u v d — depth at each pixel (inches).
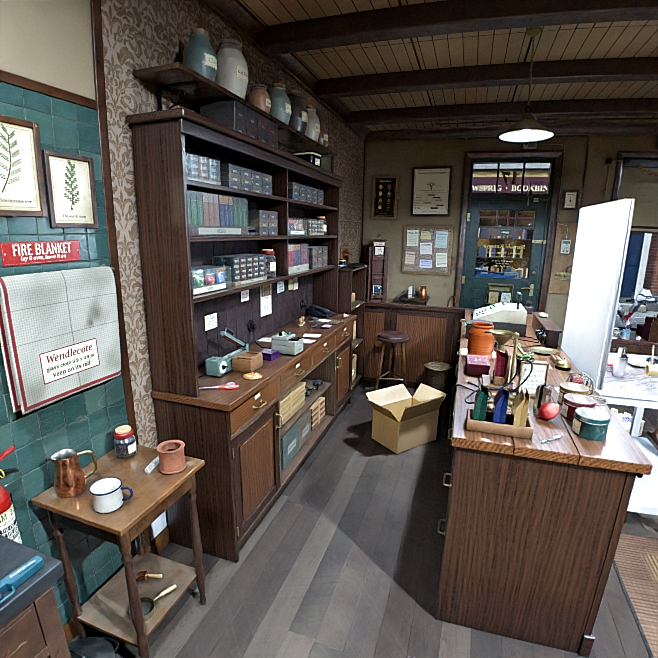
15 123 48.47
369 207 216.87
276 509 98.39
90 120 59.39
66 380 56.15
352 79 131.43
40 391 52.51
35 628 35.02
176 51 75.12
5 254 49.69
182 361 74.02
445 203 203.94
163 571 70.10
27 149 50.63
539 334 112.08
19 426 53.54
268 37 98.79
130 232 69.73
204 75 72.71
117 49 62.46
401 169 207.33
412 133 199.88
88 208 60.58
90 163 59.68
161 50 71.16
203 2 79.67
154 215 68.97
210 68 72.85
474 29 88.02
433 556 83.95
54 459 53.85
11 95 48.03
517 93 141.90
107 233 64.77
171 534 85.82
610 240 81.05
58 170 55.18
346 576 78.77
